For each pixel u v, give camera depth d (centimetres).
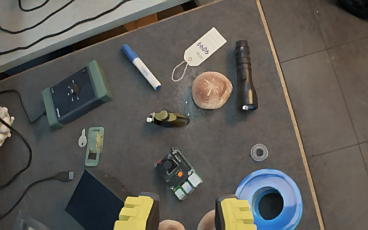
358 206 134.2
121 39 88.8
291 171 68.7
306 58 156.6
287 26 163.3
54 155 85.3
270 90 74.4
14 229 83.1
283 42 161.8
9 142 90.6
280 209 67.4
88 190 73.4
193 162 75.0
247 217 21.6
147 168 77.5
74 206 74.3
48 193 83.0
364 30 152.2
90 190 73.2
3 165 89.2
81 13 92.5
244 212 22.0
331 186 139.3
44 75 93.0
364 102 144.2
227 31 81.0
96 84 83.0
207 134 75.8
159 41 85.4
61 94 85.4
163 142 78.1
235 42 77.4
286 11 165.5
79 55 91.3
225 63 79.0
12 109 93.2
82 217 73.2
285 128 71.4
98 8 91.2
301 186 67.4
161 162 74.9
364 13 148.6
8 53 96.6
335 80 150.3
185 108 78.8
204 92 74.9
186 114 78.4
